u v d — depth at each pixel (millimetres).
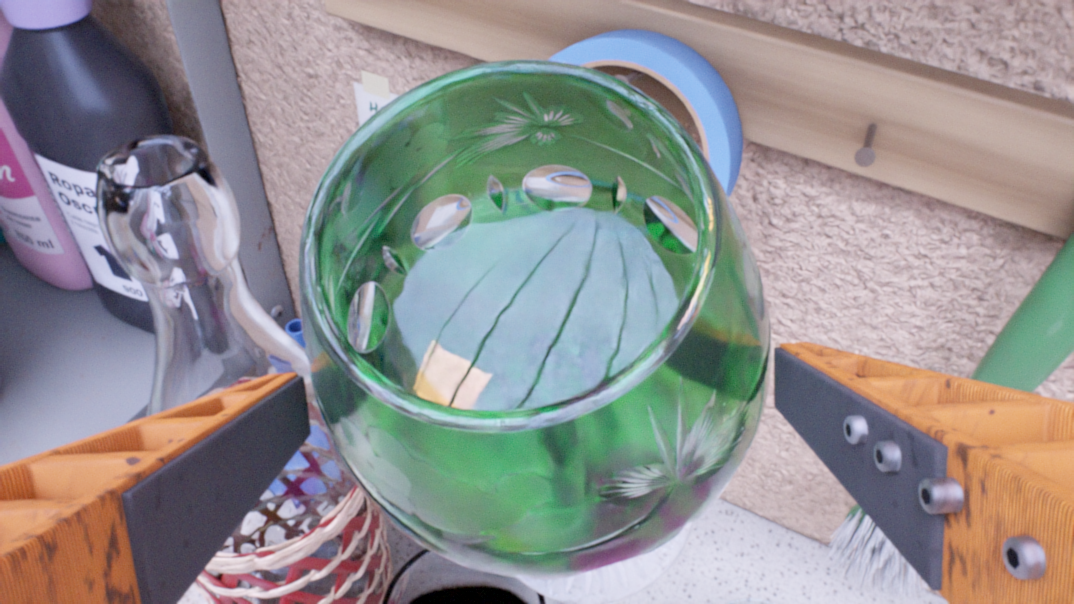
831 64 269
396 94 404
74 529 56
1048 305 268
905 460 67
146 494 65
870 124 275
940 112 261
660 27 290
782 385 103
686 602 437
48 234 516
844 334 365
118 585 61
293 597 308
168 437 83
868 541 388
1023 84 261
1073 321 267
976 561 57
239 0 415
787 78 280
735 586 446
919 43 269
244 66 448
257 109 468
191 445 75
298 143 470
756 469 460
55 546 54
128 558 63
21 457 452
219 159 464
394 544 452
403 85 398
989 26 255
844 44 273
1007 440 69
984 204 274
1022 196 266
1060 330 271
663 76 274
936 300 330
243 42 435
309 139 462
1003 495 53
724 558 459
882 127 274
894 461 68
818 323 368
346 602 338
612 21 298
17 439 461
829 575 455
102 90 399
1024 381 293
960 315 329
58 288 559
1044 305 270
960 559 60
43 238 518
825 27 281
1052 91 258
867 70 264
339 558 308
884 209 315
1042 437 69
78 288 552
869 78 266
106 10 477
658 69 274
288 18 407
